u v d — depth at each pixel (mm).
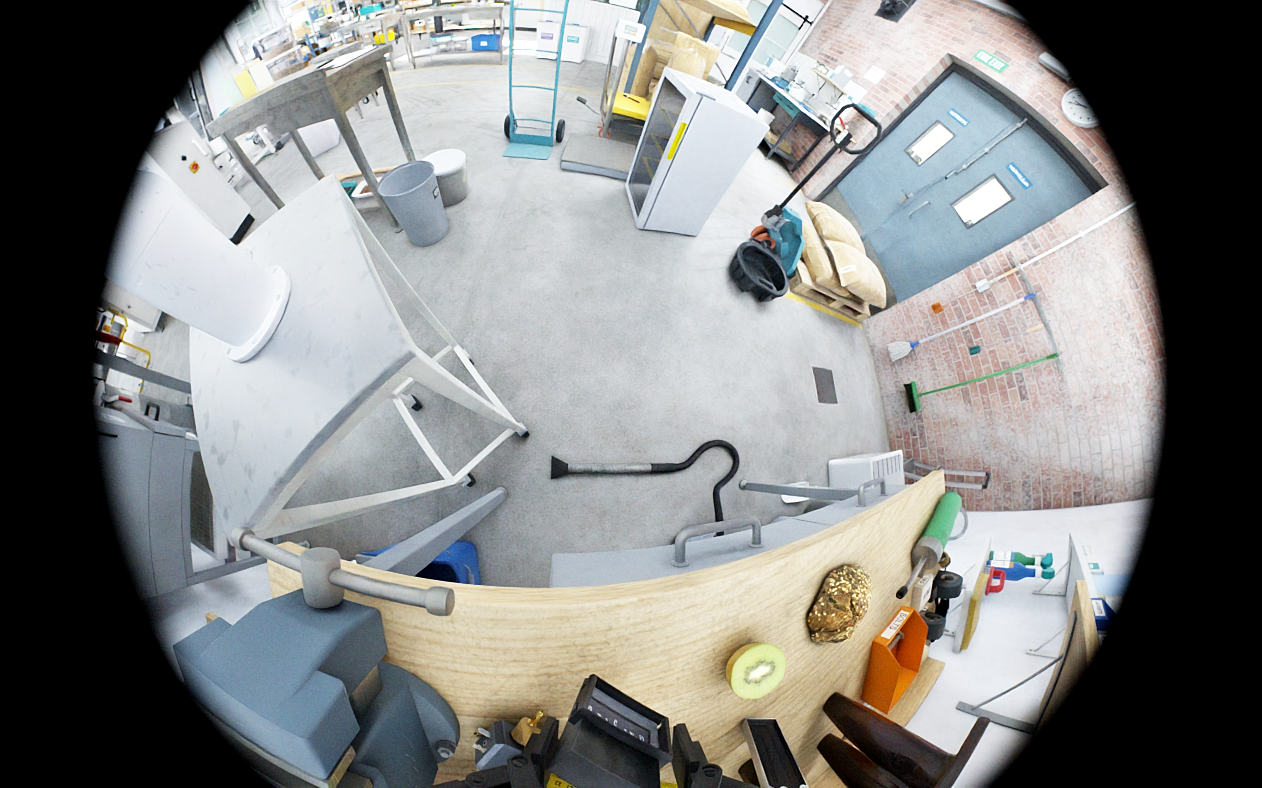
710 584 183
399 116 656
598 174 1535
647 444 1127
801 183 1185
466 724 91
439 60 1760
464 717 93
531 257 1216
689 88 688
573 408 1080
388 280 964
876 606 227
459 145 1317
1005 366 784
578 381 1117
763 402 1376
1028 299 566
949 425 1210
